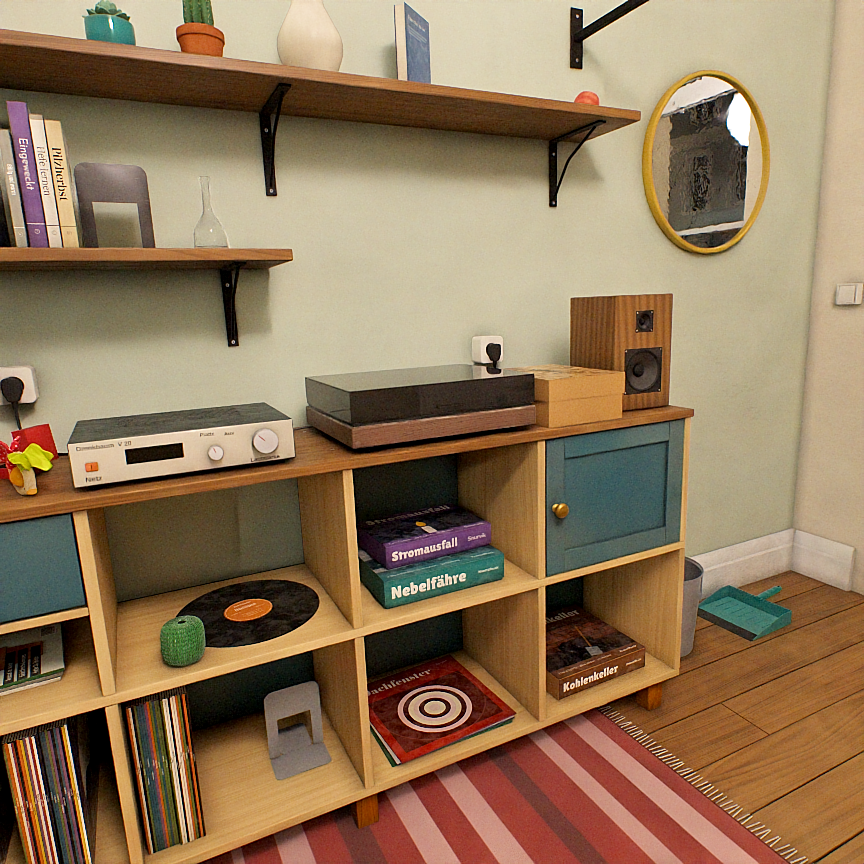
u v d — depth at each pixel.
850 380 2.281
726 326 2.196
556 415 1.390
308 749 1.451
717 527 2.354
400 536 1.411
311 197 1.499
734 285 2.180
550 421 1.386
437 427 1.262
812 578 2.484
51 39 1.039
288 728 1.526
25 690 1.087
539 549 1.425
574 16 1.722
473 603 1.368
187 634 1.128
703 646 2.034
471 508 1.694
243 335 1.483
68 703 1.045
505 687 1.647
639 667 1.707
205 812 1.281
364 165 1.543
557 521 1.435
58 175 1.086
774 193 2.191
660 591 1.715
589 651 1.694
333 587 1.353
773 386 2.361
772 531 2.506
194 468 1.082
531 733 1.646
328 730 1.516
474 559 1.406
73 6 1.237
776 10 2.053
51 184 1.091
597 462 1.469
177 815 1.191
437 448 1.253
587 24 1.752
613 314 1.496
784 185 2.207
